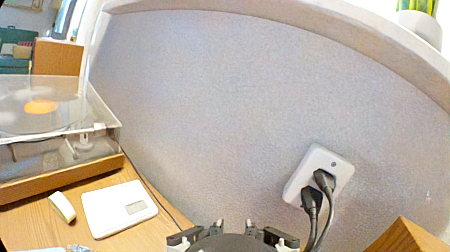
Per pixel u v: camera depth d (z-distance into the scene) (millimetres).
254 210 241
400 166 130
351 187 168
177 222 252
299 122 196
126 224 186
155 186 364
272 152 217
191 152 286
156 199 283
